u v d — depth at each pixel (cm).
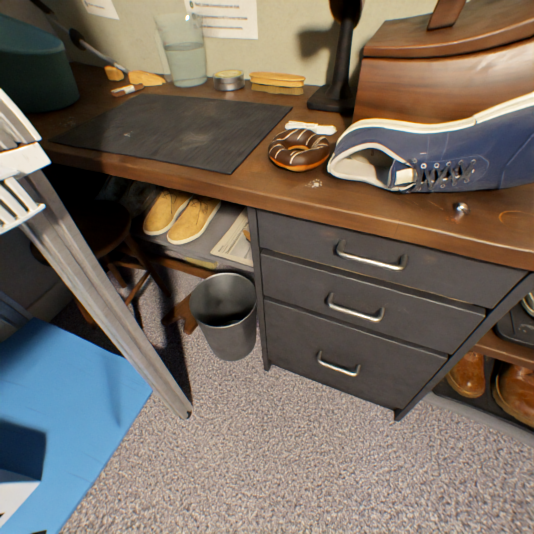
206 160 52.6
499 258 37.6
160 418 95.5
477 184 40.7
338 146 45.6
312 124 58.2
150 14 85.5
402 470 83.3
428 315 54.9
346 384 87.3
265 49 79.2
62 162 61.0
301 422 93.4
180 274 137.8
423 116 48.9
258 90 78.3
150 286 133.6
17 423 74.6
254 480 83.1
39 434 72.4
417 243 41.1
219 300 109.5
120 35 93.2
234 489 81.8
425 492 80.5
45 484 66.5
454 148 37.9
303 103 70.8
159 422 94.6
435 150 38.7
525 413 82.3
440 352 62.4
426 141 40.4
